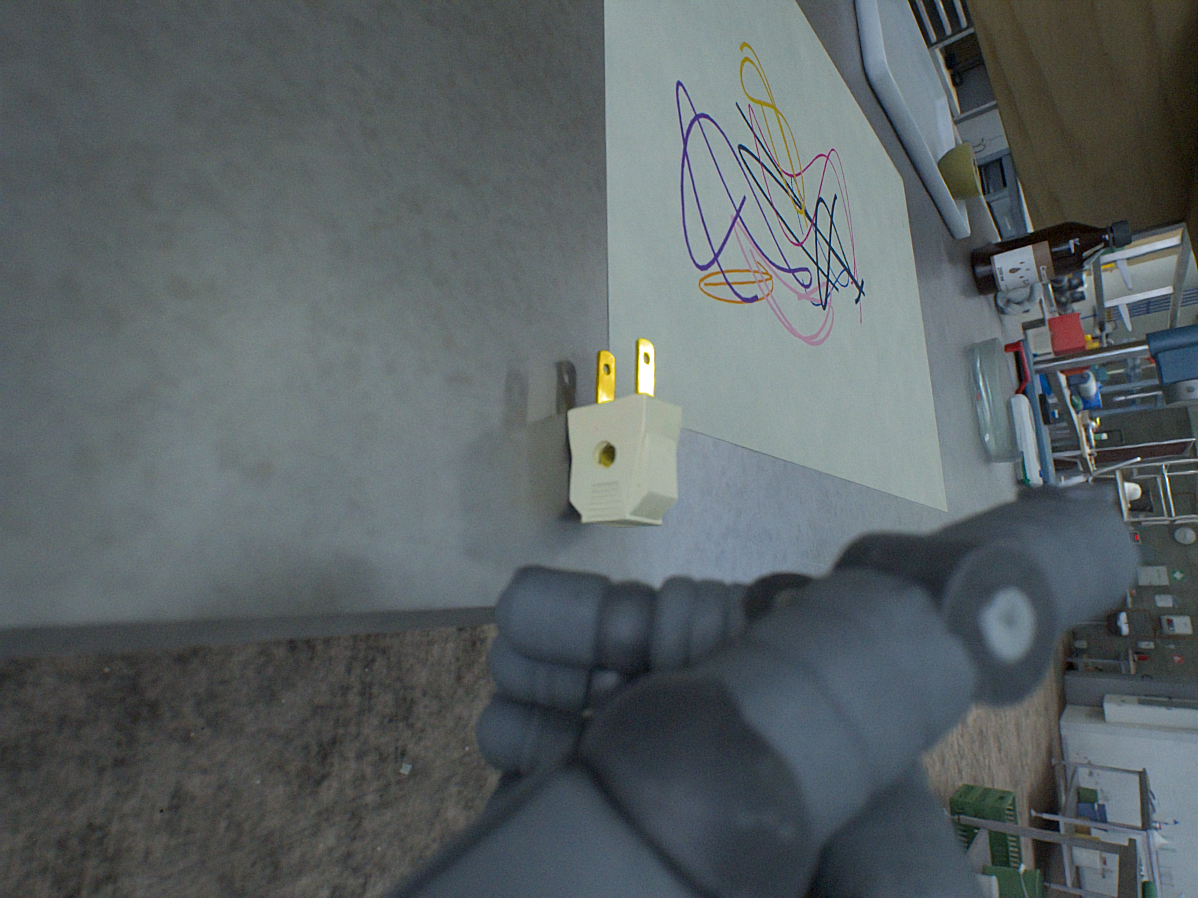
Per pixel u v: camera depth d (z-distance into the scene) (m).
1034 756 6.301
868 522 0.328
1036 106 0.889
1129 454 7.628
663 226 0.208
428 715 1.106
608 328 0.176
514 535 0.138
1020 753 5.679
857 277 0.382
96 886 0.726
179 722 0.819
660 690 0.056
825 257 0.338
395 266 0.124
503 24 0.160
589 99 0.186
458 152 0.142
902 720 0.054
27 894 0.679
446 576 0.122
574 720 0.110
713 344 0.222
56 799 0.712
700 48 0.253
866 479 0.335
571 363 0.161
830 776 0.052
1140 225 1.197
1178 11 0.728
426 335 0.127
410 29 0.136
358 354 0.115
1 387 0.076
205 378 0.094
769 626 0.063
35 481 0.077
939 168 0.697
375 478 0.114
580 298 0.168
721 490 0.212
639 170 0.201
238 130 0.103
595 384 0.167
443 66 0.142
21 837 0.684
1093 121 0.917
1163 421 11.983
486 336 0.140
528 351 0.150
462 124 0.144
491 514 0.133
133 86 0.092
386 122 0.127
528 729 0.108
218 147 0.100
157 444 0.088
